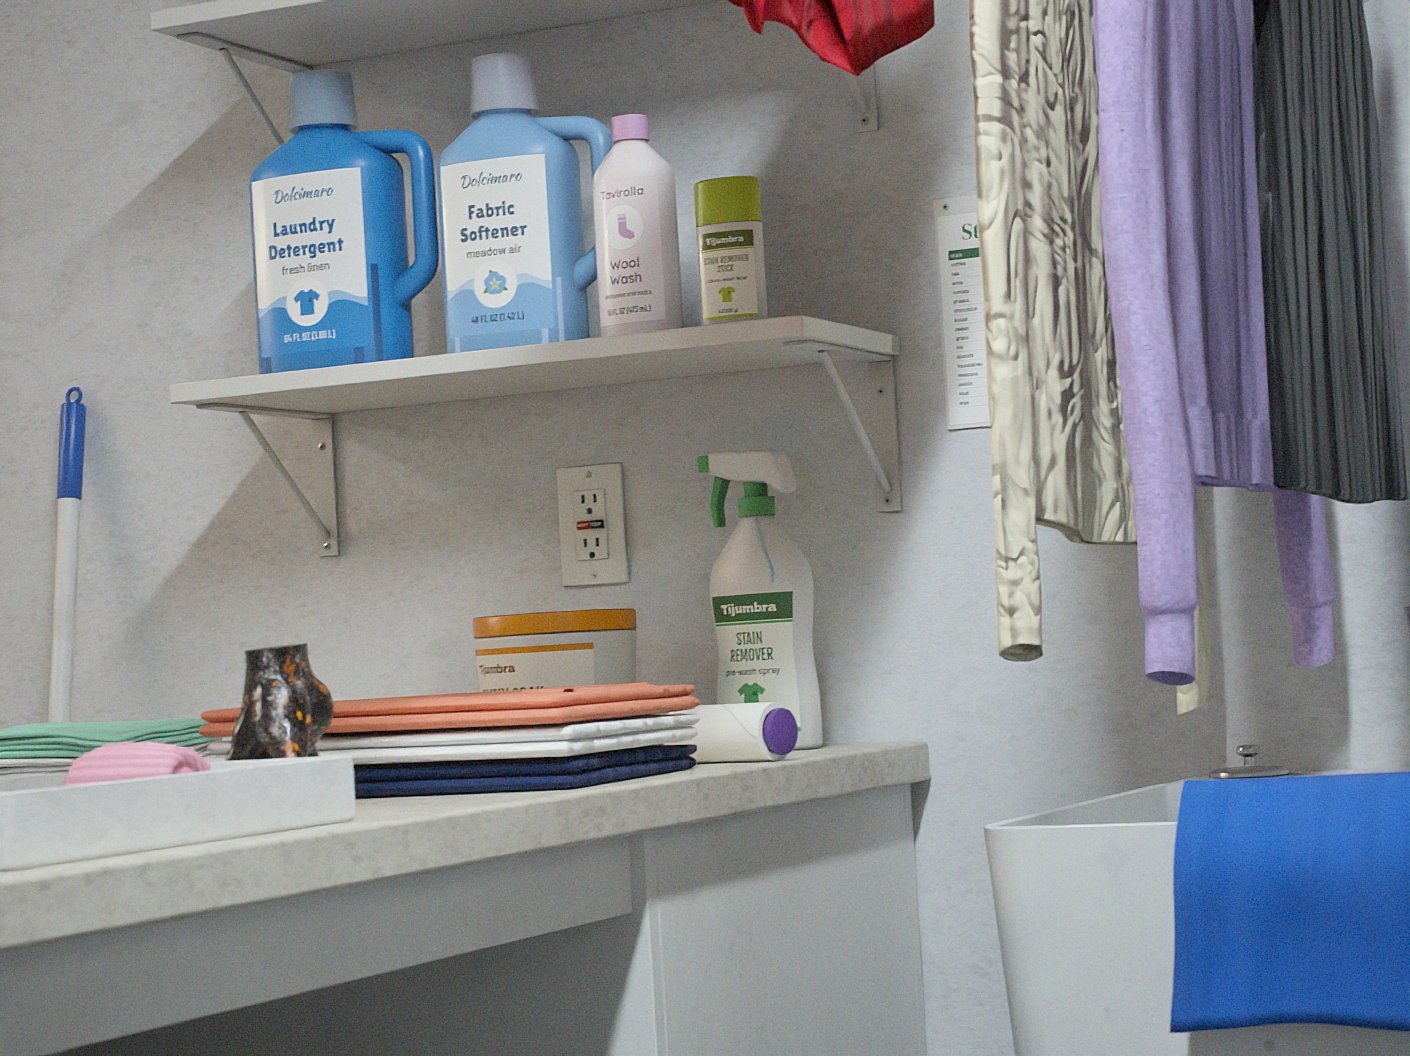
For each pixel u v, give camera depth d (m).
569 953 2.134
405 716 2.062
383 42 2.806
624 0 2.687
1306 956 1.852
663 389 2.735
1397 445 2.318
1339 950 1.840
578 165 2.663
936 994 2.613
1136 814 2.304
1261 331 2.230
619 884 2.095
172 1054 2.277
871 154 2.651
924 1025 2.607
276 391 2.636
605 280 2.583
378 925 1.788
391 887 1.805
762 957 2.289
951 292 2.614
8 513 3.048
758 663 2.564
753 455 2.583
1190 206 2.060
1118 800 2.265
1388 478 2.295
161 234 2.973
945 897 2.611
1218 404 2.121
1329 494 2.099
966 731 2.605
